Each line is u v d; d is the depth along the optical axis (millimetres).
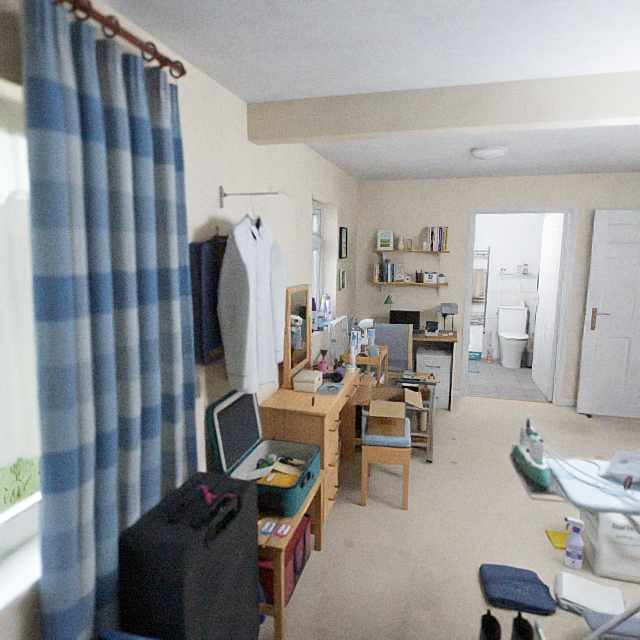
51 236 1080
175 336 1576
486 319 6829
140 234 1391
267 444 2509
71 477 1181
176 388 1607
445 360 4626
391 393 3168
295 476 2218
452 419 4437
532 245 6519
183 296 1694
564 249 4720
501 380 5745
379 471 3403
